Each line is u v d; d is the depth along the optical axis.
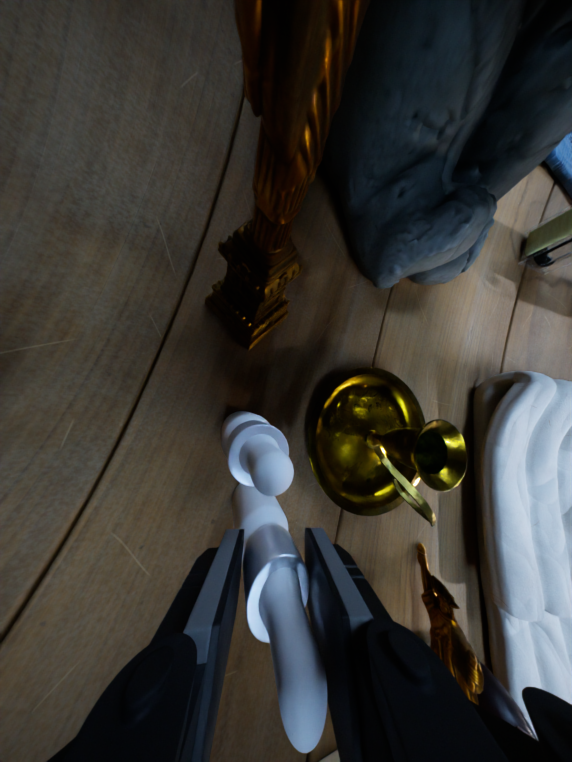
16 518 0.091
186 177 0.120
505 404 0.174
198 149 0.124
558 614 0.171
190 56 0.126
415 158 0.107
